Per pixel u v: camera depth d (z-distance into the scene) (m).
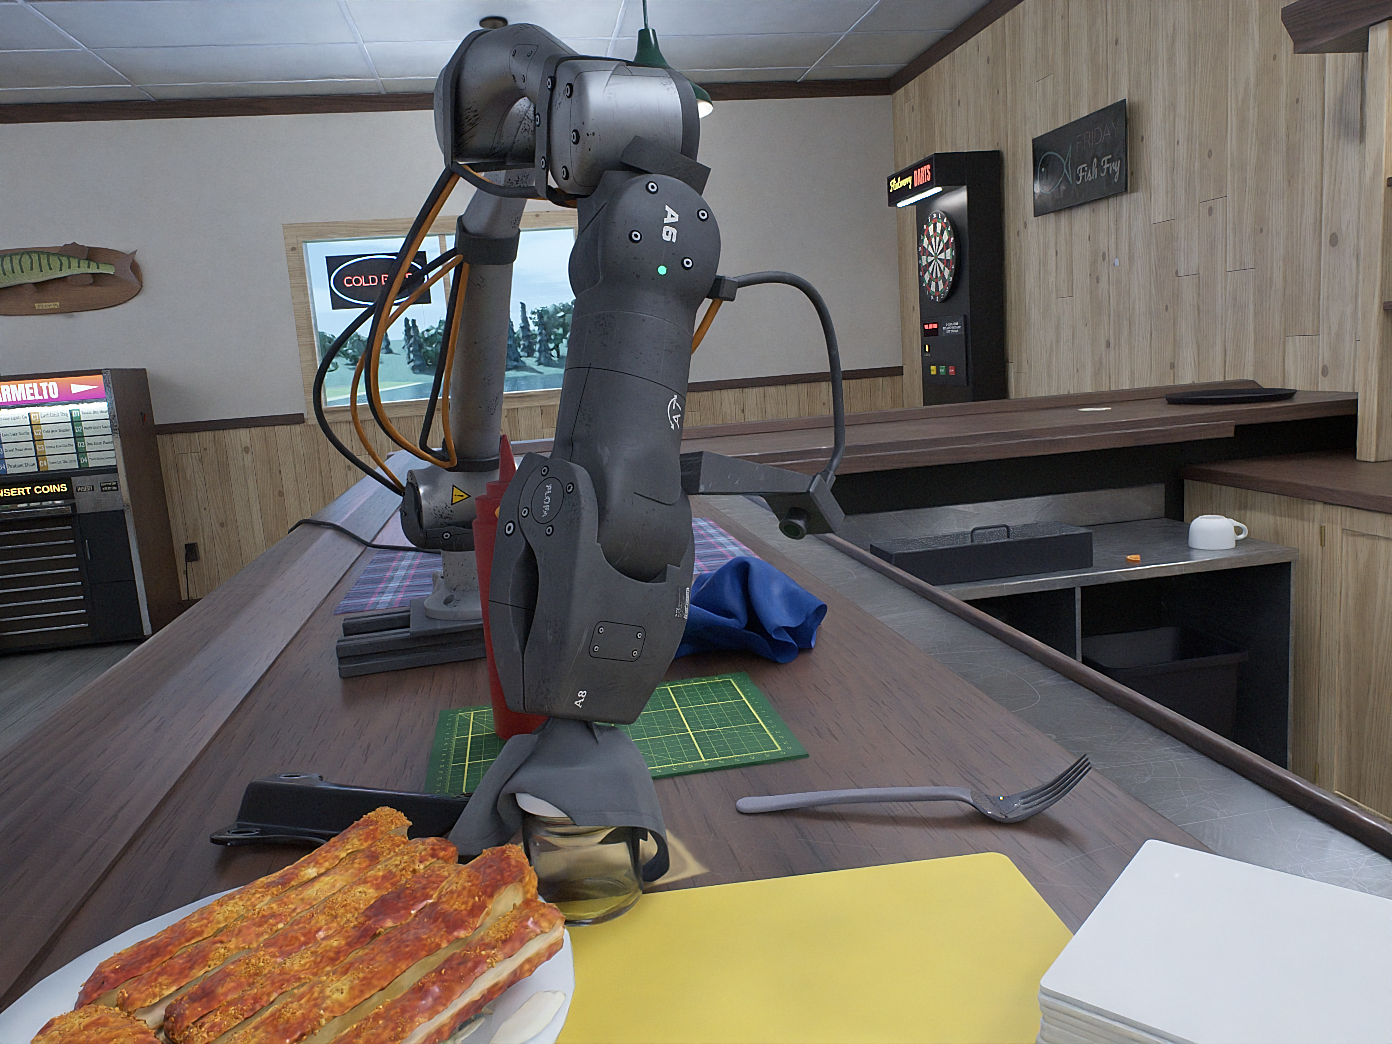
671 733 0.688
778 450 2.541
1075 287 4.431
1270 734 2.554
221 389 5.780
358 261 5.825
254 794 0.609
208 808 0.627
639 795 0.460
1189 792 0.613
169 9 4.214
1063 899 0.458
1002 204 4.995
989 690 0.812
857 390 6.447
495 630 0.489
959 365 5.169
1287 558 2.412
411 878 0.424
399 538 1.608
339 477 5.962
